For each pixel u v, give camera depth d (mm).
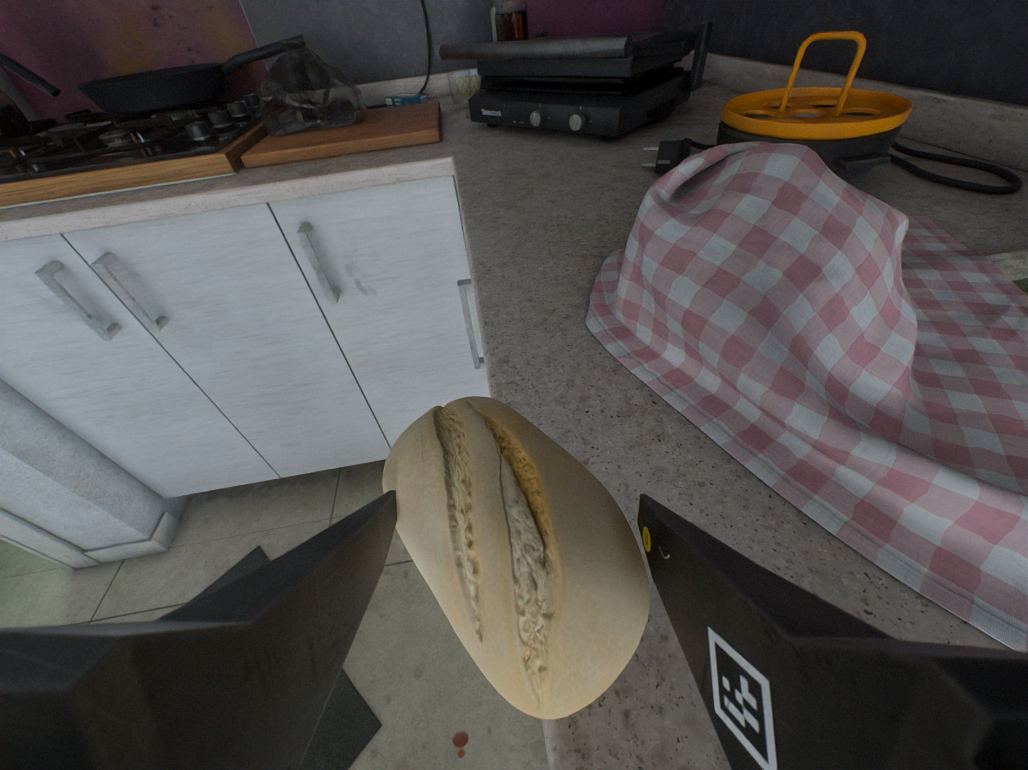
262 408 1002
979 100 448
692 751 132
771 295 209
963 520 166
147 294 764
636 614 100
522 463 116
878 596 158
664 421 230
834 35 381
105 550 1113
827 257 205
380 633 957
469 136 746
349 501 1224
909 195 404
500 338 299
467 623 102
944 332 252
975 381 223
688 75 695
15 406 862
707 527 184
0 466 858
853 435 181
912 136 514
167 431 1008
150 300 773
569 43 547
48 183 676
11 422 850
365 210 719
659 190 242
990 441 196
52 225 645
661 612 161
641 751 133
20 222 636
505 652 96
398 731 824
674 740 134
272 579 76
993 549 162
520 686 95
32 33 916
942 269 300
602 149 612
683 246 225
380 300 846
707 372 243
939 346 244
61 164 705
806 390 194
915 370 231
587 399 247
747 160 228
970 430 201
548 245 400
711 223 220
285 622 72
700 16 906
